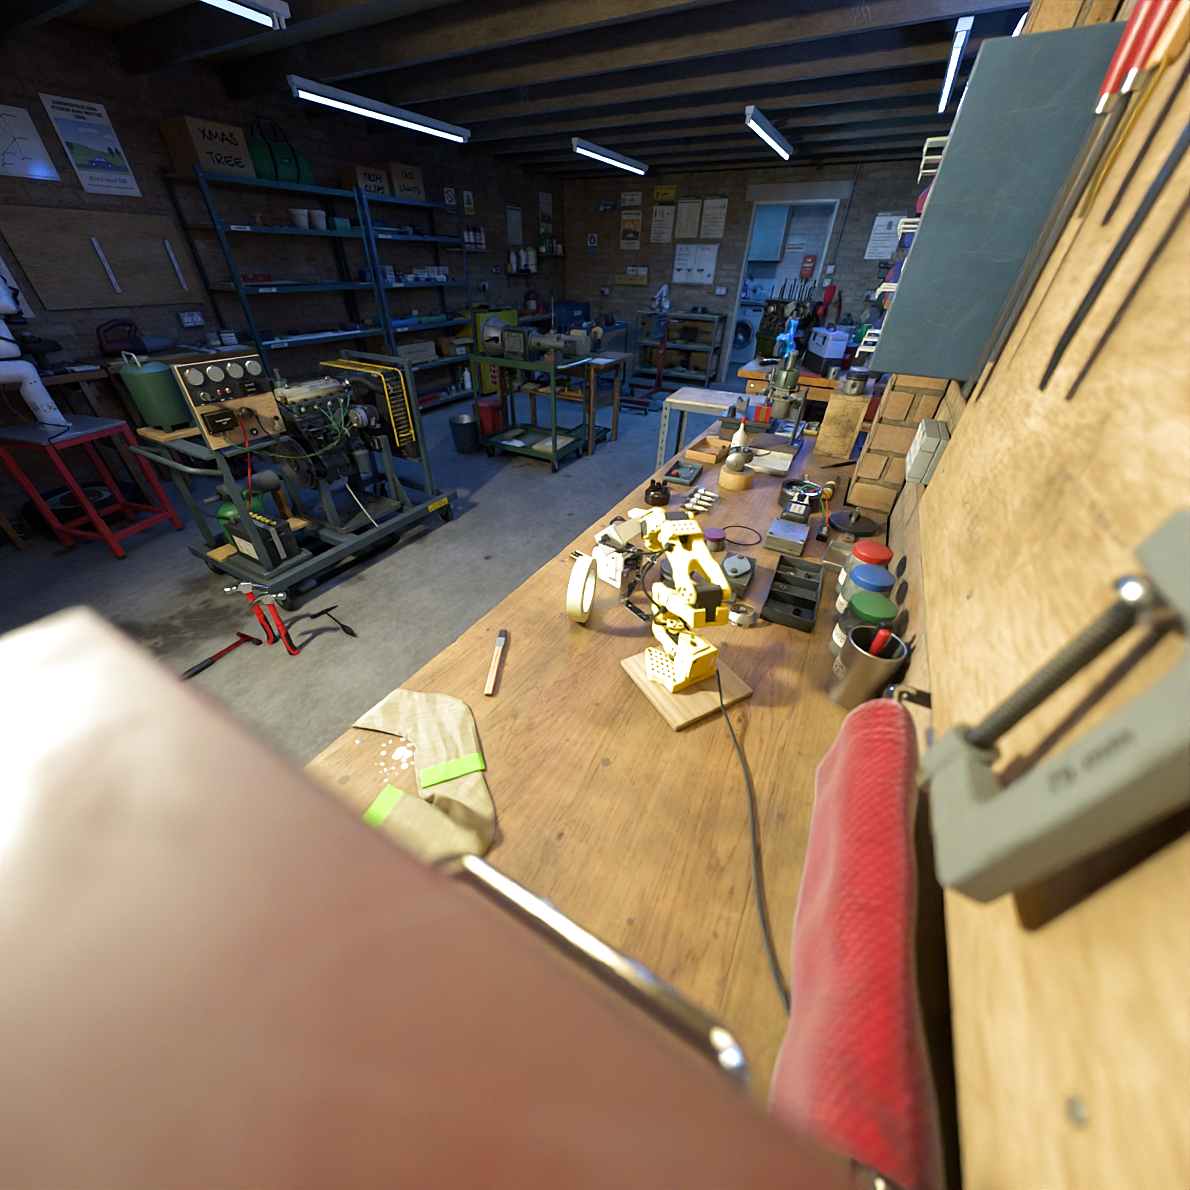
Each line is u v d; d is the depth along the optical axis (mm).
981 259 594
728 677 713
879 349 691
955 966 249
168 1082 58
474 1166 54
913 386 1058
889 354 688
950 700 370
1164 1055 138
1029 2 1846
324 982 67
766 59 2674
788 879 491
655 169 5588
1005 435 454
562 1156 54
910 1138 211
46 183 2672
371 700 1820
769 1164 54
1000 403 503
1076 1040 166
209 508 3150
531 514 3162
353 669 1954
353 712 1771
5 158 2526
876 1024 244
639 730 643
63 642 123
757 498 1282
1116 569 231
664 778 584
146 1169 53
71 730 101
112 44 2727
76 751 97
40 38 2512
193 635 2109
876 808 343
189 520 3005
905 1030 240
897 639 651
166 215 3137
